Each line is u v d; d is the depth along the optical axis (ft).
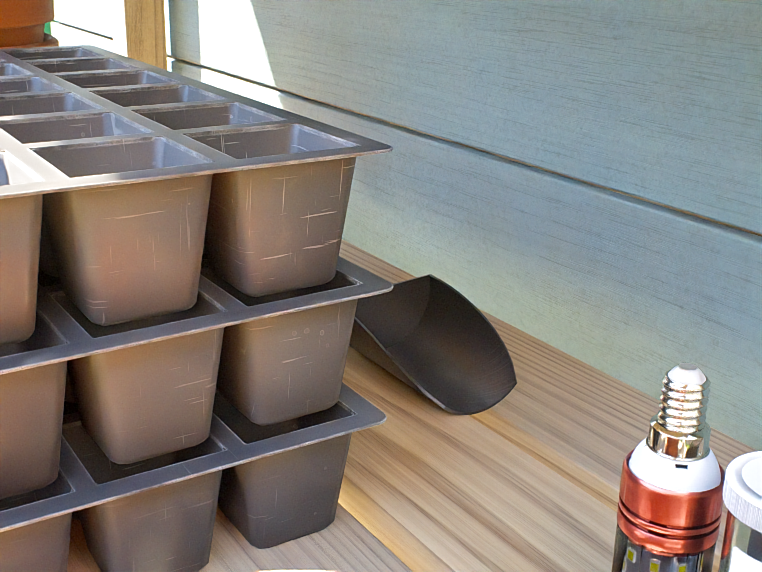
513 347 1.818
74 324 1.024
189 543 1.138
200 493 1.116
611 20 1.819
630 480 0.983
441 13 2.246
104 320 1.009
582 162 1.944
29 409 0.979
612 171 1.881
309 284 1.130
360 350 1.687
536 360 1.765
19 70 1.630
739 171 1.638
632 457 1.001
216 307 1.092
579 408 1.591
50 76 1.534
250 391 1.142
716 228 1.705
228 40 3.224
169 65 3.696
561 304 2.067
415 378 1.674
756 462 0.909
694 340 1.780
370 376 1.690
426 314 1.814
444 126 2.308
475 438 1.491
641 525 0.980
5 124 1.197
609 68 1.843
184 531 1.127
